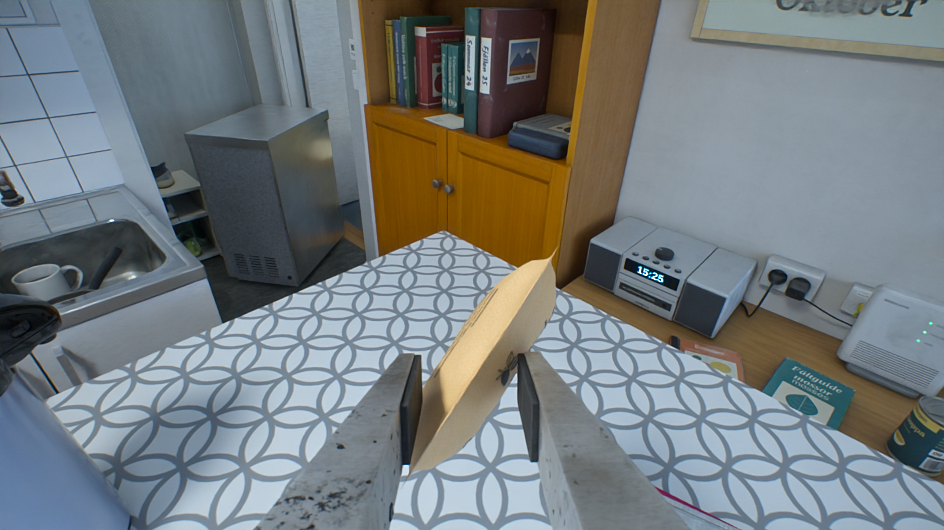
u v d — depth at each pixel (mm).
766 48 935
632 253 1072
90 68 1136
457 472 575
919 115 818
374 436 95
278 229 2192
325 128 2468
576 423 100
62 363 806
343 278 938
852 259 968
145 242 1107
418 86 1434
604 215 1259
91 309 829
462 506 538
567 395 113
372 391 116
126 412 635
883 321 876
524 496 551
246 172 2052
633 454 606
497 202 1217
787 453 615
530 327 143
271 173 2035
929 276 891
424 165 1375
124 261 1163
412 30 1355
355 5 1648
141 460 574
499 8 1118
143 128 2425
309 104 2858
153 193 1341
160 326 935
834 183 940
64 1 1059
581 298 1131
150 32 2294
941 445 704
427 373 718
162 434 607
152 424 620
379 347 765
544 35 1197
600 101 1003
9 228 1059
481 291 915
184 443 597
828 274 1009
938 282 885
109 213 1142
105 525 458
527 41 1158
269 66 2660
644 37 1037
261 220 2179
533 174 1088
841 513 546
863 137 882
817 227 990
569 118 1265
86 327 838
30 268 1018
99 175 1231
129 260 1166
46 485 396
